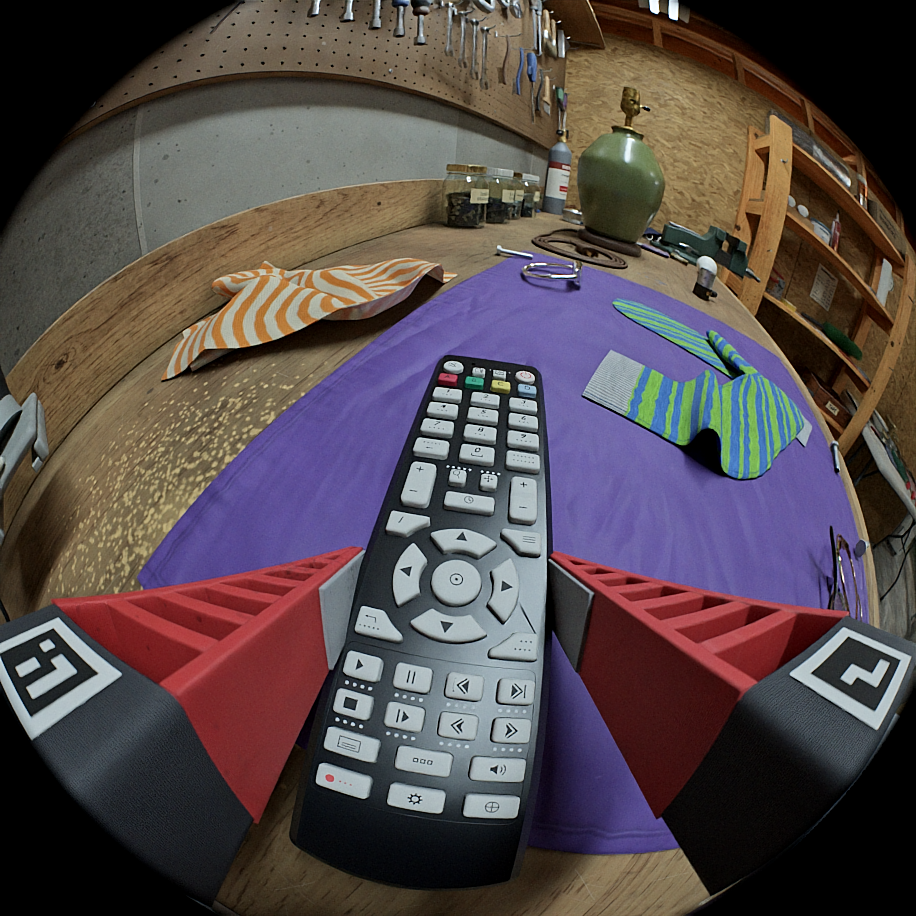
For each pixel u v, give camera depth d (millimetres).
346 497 119
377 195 363
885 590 667
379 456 133
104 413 148
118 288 136
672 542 112
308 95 178
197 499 112
